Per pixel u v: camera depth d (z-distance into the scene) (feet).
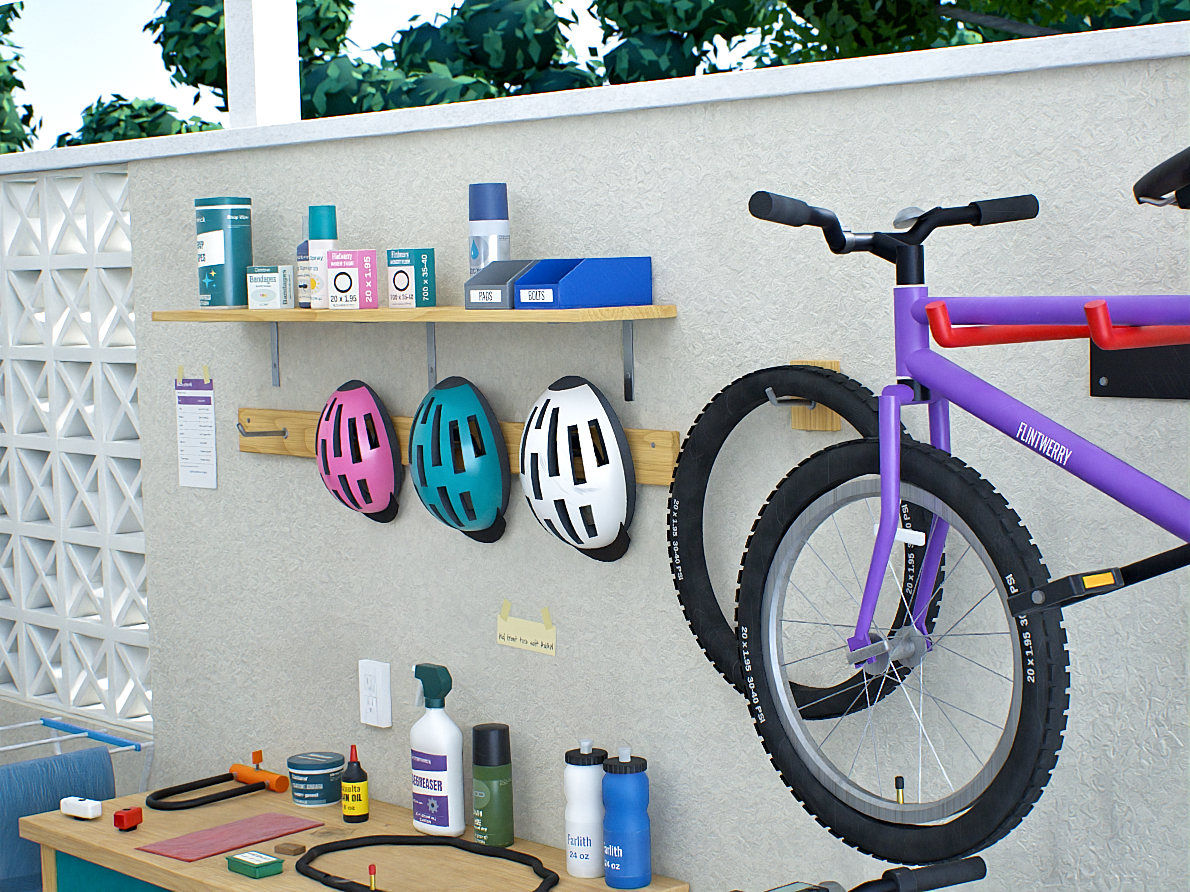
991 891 10.043
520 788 12.462
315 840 12.542
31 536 16.589
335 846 12.276
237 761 14.602
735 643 10.905
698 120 11.034
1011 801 8.574
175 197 14.633
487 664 12.594
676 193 11.187
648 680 11.616
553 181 11.866
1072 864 9.700
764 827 11.072
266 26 13.998
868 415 10.054
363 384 12.966
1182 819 9.267
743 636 9.563
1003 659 9.892
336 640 13.667
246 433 13.583
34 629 16.743
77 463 16.151
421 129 12.562
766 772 11.032
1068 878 9.721
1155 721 9.328
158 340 14.925
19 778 14.223
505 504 12.274
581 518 11.417
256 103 13.979
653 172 11.298
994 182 9.729
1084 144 9.369
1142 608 9.333
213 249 13.552
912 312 8.786
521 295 11.136
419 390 12.863
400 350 12.967
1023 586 8.457
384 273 13.024
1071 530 9.569
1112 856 9.541
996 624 9.906
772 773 11.002
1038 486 9.680
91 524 16.332
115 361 15.495
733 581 11.100
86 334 15.794
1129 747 9.434
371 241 13.093
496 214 11.831
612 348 11.624
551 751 12.238
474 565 12.612
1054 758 8.529
